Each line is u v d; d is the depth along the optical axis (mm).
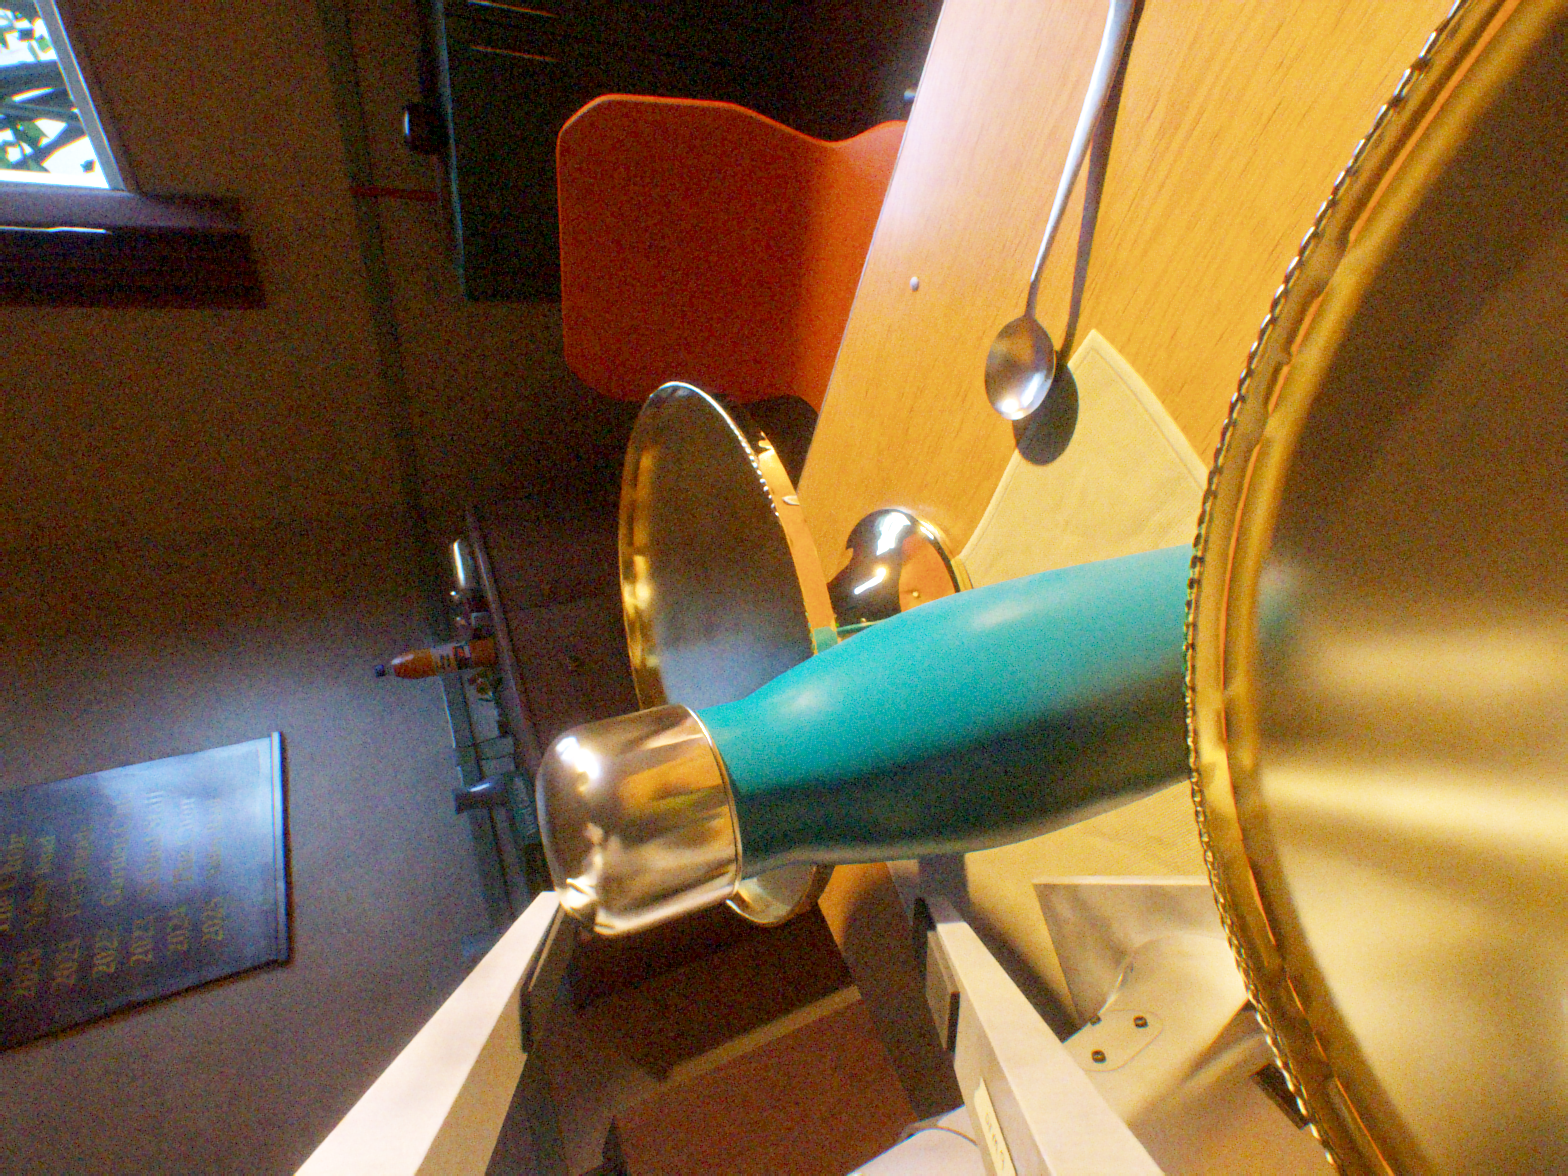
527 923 152
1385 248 117
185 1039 1541
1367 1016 139
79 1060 1482
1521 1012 119
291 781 1946
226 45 1636
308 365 2190
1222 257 272
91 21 1530
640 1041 1732
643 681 556
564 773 139
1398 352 118
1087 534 346
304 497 2491
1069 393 342
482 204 1684
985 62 354
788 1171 1242
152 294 1815
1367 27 224
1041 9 322
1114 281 313
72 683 1986
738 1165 1232
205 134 1727
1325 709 137
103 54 1571
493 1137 121
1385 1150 141
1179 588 200
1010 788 164
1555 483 105
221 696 2058
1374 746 131
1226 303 274
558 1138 1559
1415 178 113
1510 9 101
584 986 1588
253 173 1814
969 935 153
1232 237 268
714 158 916
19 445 2032
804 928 2005
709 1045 1760
